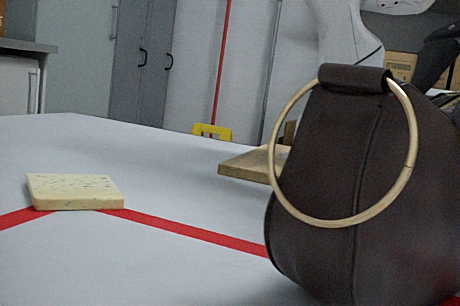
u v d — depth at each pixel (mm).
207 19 2657
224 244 414
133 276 329
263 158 784
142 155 756
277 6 2433
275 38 2452
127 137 910
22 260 330
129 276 328
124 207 479
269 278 357
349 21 699
